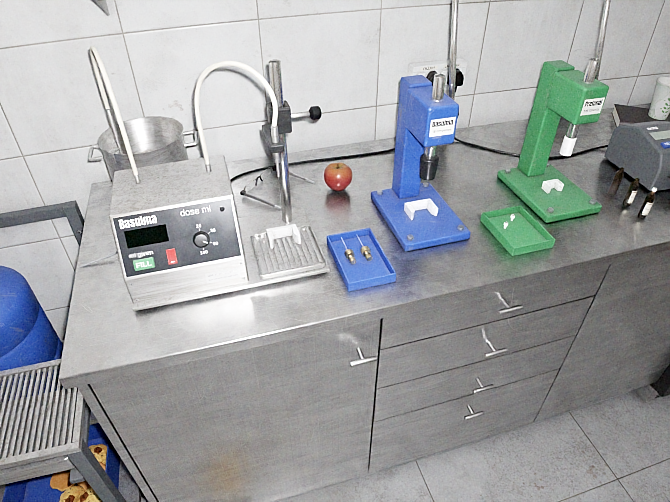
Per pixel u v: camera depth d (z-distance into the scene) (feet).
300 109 4.130
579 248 3.274
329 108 4.199
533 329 3.768
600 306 3.855
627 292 3.846
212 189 2.827
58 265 4.393
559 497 4.814
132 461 3.364
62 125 3.646
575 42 4.467
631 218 3.536
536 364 4.146
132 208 2.688
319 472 4.250
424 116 2.894
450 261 3.185
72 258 4.391
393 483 4.971
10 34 3.171
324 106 4.175
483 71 4.393
